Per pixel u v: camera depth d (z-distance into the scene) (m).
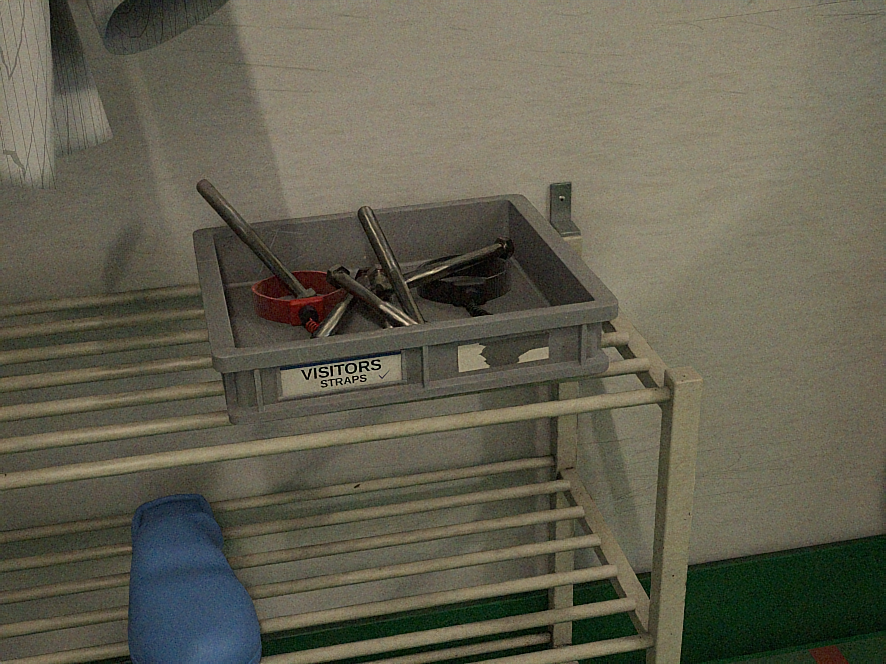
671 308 1.197
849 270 1.222
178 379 1.117
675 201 1.145
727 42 1.085
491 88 1.057
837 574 1.389
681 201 1.146
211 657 0.897
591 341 0.870
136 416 1.124
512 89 1.062
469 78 1.049
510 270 0.994
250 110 1.021
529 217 1.007
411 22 1.017
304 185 1.060
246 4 0.982
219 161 1.034
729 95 1.109
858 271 1.225
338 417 1.171
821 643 1.432
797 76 1.115
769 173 1.153
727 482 1.310
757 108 1.120
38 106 0.626
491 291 0.982
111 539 1.177
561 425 1.184
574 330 0.863
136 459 0.798
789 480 1.328
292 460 1.181
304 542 1.227
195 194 1.043
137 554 0.976
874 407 1.308
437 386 0.847
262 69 1.008
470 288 0.962
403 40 1.022
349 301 0.946
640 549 1.326
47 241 1.033
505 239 1.012
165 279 1.071
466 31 1.030
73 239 1.037
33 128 0.626
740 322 1.222
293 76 1.016
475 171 1.088
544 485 1.164
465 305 0.963
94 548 1.091
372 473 1.208
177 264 1.067
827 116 1.140
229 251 1.008
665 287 1.185
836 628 1.428
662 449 0.892
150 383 1.113
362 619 1.280
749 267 1.195
